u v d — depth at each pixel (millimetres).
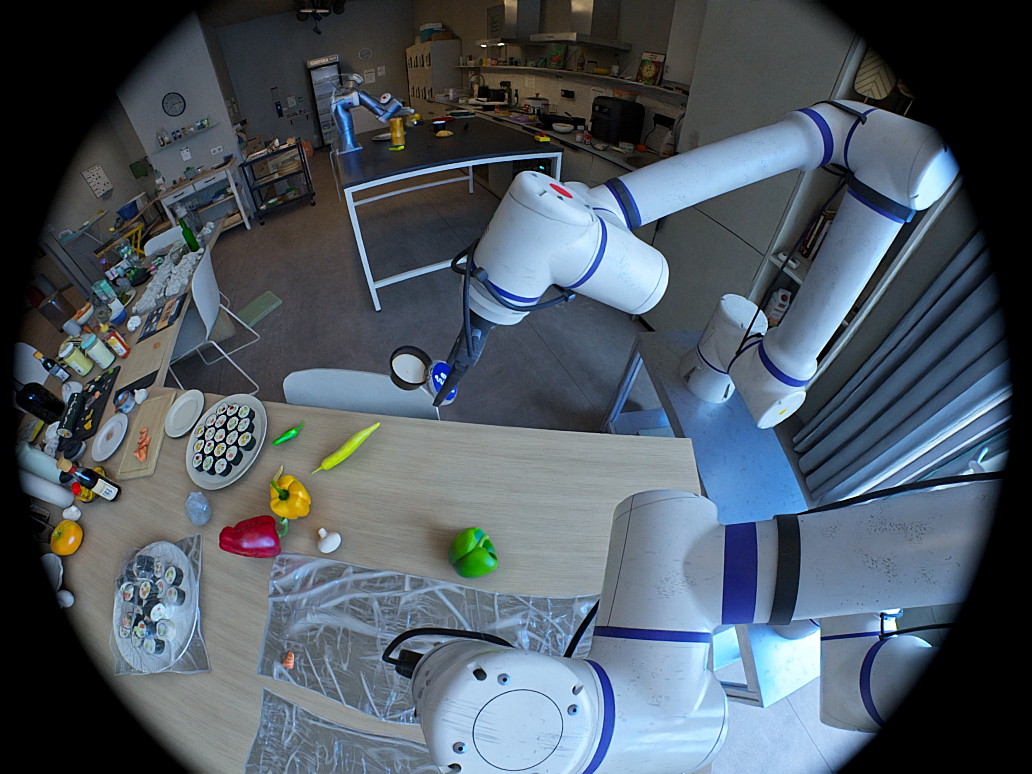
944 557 106
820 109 324
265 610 493
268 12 2903
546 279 388
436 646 261
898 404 881
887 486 1065
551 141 2039
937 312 688
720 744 146
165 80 1687
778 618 172
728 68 815
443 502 665
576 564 595
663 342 1122
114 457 639
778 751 695
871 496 195
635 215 462
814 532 179
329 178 4059
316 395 837
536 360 1917
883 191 296
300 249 2739
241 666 412
